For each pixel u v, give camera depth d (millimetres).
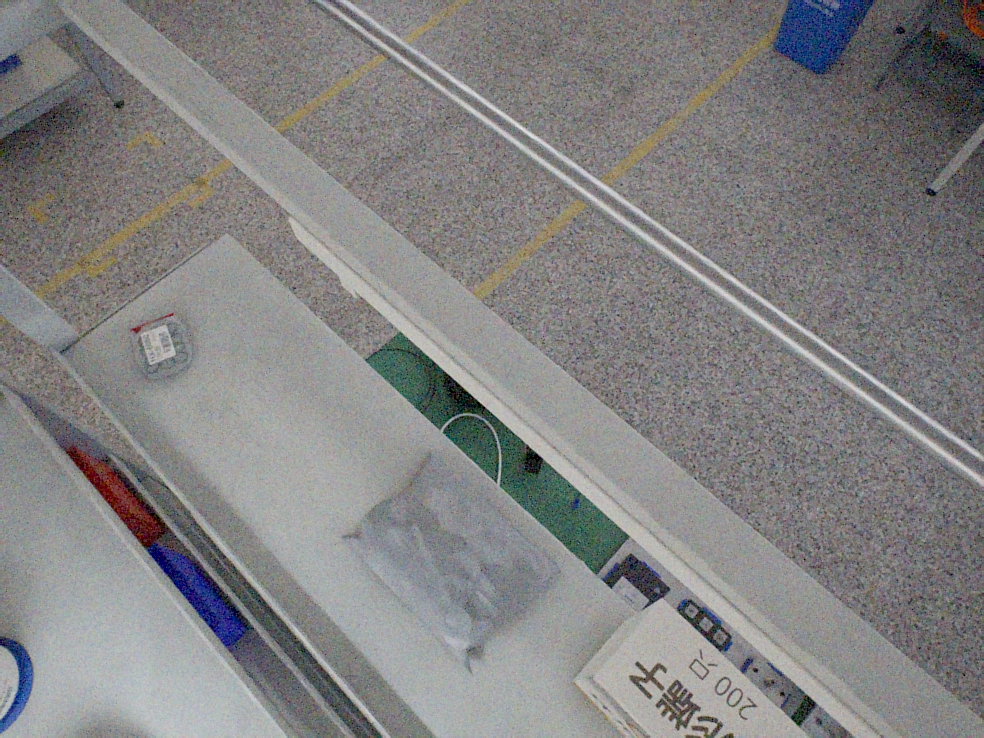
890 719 397
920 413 485
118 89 3182
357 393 912
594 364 2600
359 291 569
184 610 773
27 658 771
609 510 486
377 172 2984
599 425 472
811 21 3077
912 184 2970
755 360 2611
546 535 834
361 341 2637
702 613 1460
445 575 750
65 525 837
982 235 2859
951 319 2690
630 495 452
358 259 529
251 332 949
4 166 2988
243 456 874
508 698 759
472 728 746
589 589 808
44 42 2993
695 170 2997
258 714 751
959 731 395
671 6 3436
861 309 2707
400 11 3412
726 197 2936
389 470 868
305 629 788
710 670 587
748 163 3015
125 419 895
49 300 2707
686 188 2955
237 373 923
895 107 3158
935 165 3015
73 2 648
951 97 2981
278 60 3265
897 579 2274
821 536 2332
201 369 925
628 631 640
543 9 3423
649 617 605
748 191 2950
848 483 2411
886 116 3134
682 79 3226
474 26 3369
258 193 2933
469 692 761
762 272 2777
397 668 771
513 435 1652
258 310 964
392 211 2896
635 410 2523
